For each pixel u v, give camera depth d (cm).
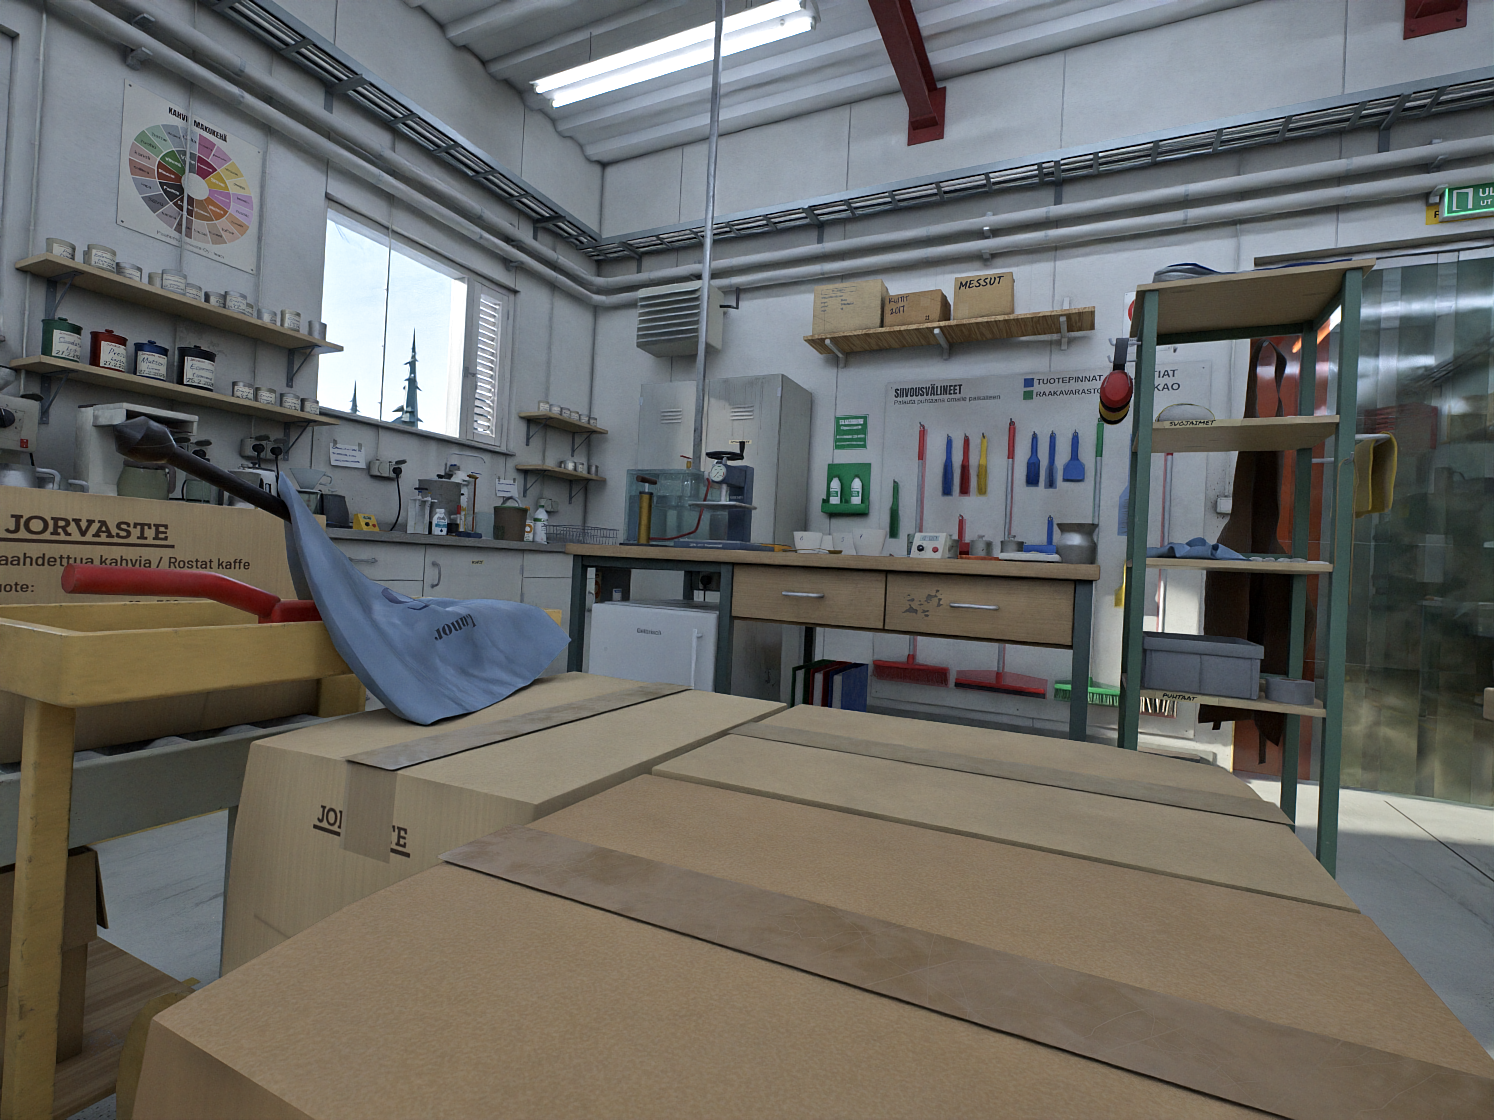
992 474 368.5
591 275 467.1
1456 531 525.4
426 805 44.1
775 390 374.9
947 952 26.7
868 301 371.1
